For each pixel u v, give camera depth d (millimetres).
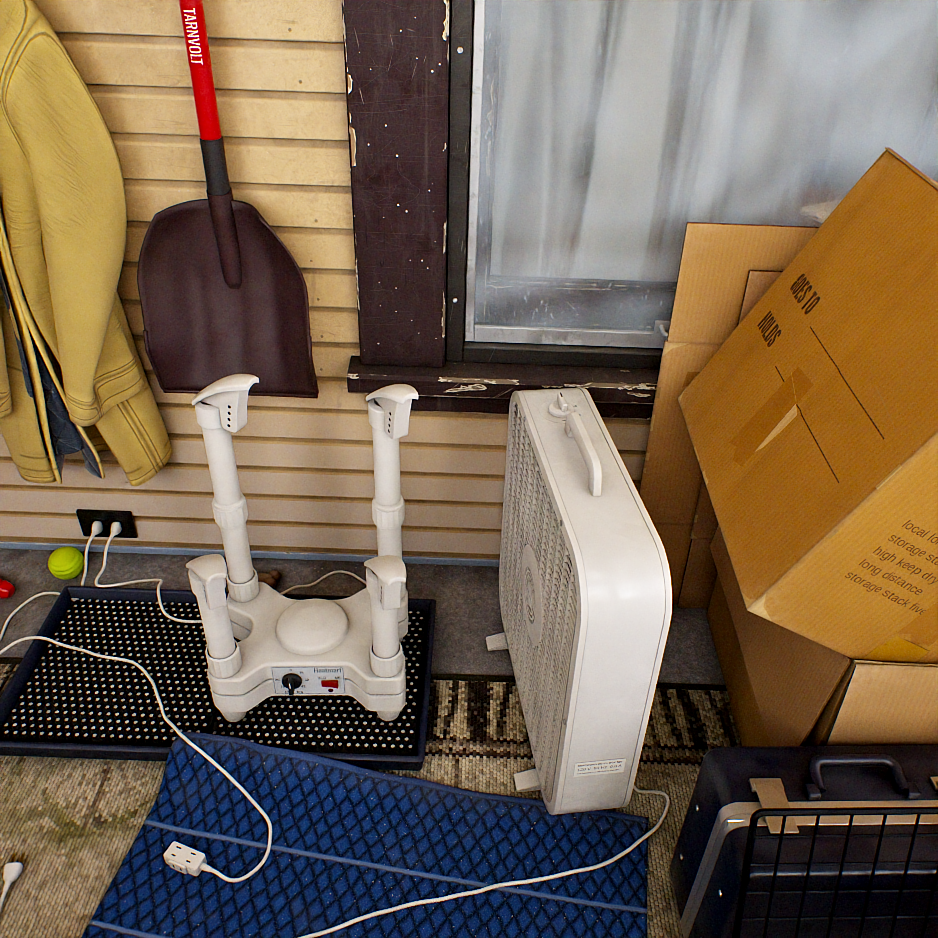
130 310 1517
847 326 1089
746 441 1191
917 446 900
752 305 1409
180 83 1288
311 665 1430
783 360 1188
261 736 1465
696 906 1145
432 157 1318
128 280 1481
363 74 1250
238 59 1271
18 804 1366
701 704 1564
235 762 1393
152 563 1829
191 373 1498
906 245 1055
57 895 1252
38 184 1241
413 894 1263
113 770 1420
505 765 1449
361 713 1512
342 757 1412
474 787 1414
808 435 1070
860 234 1152
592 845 1333
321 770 1393
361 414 1635
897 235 1079
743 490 1148
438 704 1547
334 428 1651
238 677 1399
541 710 1364
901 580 1006
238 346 1492
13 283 1350
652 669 1134
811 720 1158
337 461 1696
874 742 1145
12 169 1264
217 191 1328
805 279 1226
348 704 1520
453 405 1589
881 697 1100
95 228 1301
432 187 1345
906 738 1140
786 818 1023
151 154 1354
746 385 1250
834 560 989
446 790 1396
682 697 1576
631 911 1249
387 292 1451
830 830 1022
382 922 1229
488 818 1362
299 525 1802
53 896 1250
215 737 1423
